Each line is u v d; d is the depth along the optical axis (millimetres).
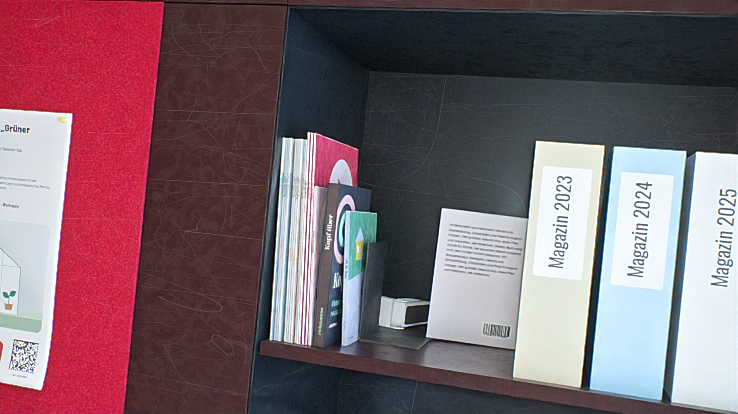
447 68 1314
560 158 934
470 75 1357
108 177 1076
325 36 1159
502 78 1344
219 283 1028
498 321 1148
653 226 902
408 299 1309
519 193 1330
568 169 931
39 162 1109
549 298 933
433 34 1080
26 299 1108
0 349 1117
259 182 1015
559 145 935
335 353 989
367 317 1122
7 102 1129
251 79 1023
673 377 896
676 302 931
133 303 1061
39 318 1102
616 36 992
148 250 1060
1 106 1132
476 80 1357
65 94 1100
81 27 1096
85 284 1082
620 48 1053
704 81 1213
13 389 1111
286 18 1014
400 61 1294
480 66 1270
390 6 971
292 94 1051
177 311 1044
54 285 1094
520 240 1134
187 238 1043
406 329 1245
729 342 875
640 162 908
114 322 1066
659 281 898
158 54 1062
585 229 924
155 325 1053
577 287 924
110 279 1070
